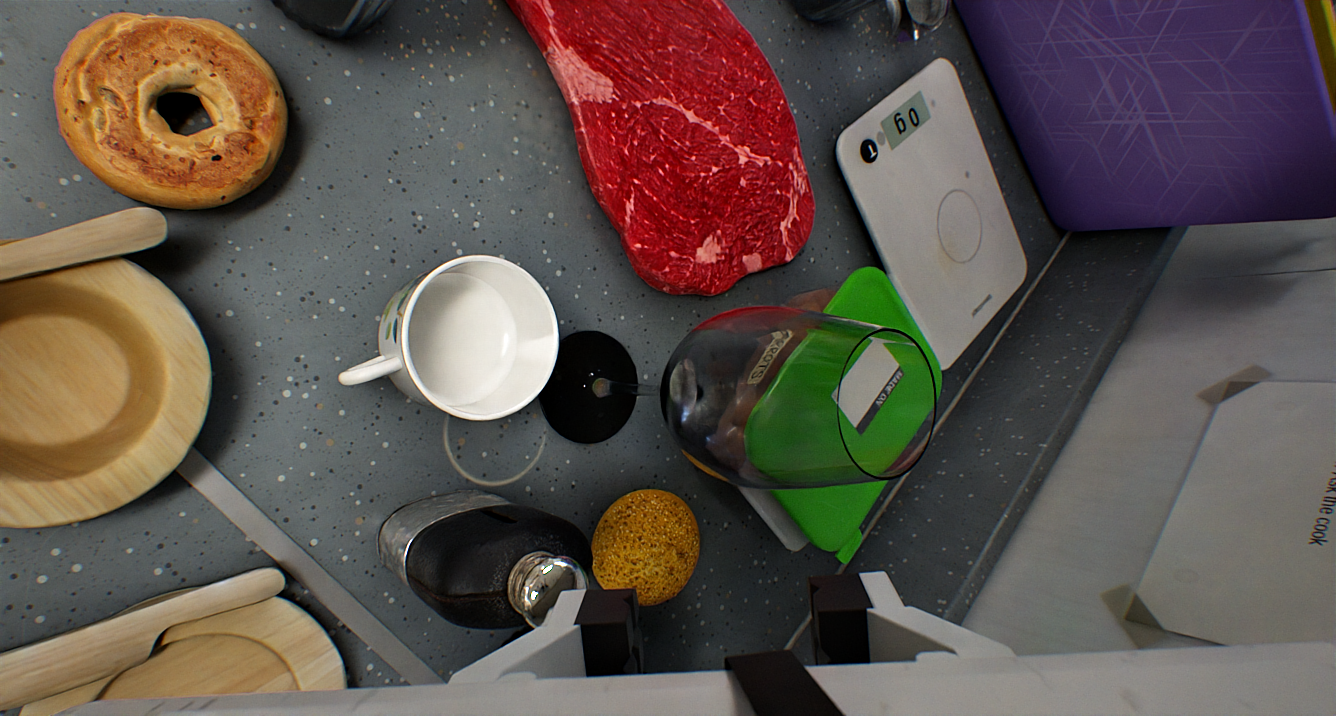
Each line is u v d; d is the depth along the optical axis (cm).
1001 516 55.4
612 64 46.6
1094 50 60.9
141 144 32.6
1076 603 49.8
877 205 59.9
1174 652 9.4
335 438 39.6
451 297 42.4
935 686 9.1
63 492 31.0
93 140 31.8
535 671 12.6
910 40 64.8
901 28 64.1
